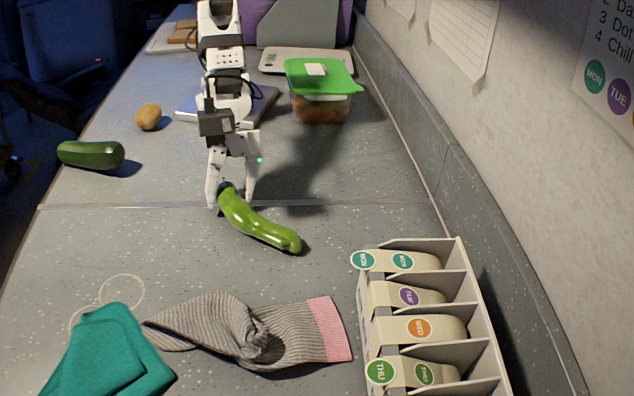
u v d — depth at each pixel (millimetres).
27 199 1917
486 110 488
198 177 631
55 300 432
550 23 331
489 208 453
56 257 484
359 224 571
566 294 333
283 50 1027
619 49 240
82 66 3049
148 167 646
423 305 355
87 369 359
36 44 2820
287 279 491
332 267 510
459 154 537
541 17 344
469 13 495
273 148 702
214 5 547
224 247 524
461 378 374
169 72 946
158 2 2979
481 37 474
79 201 573
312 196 611
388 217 585
